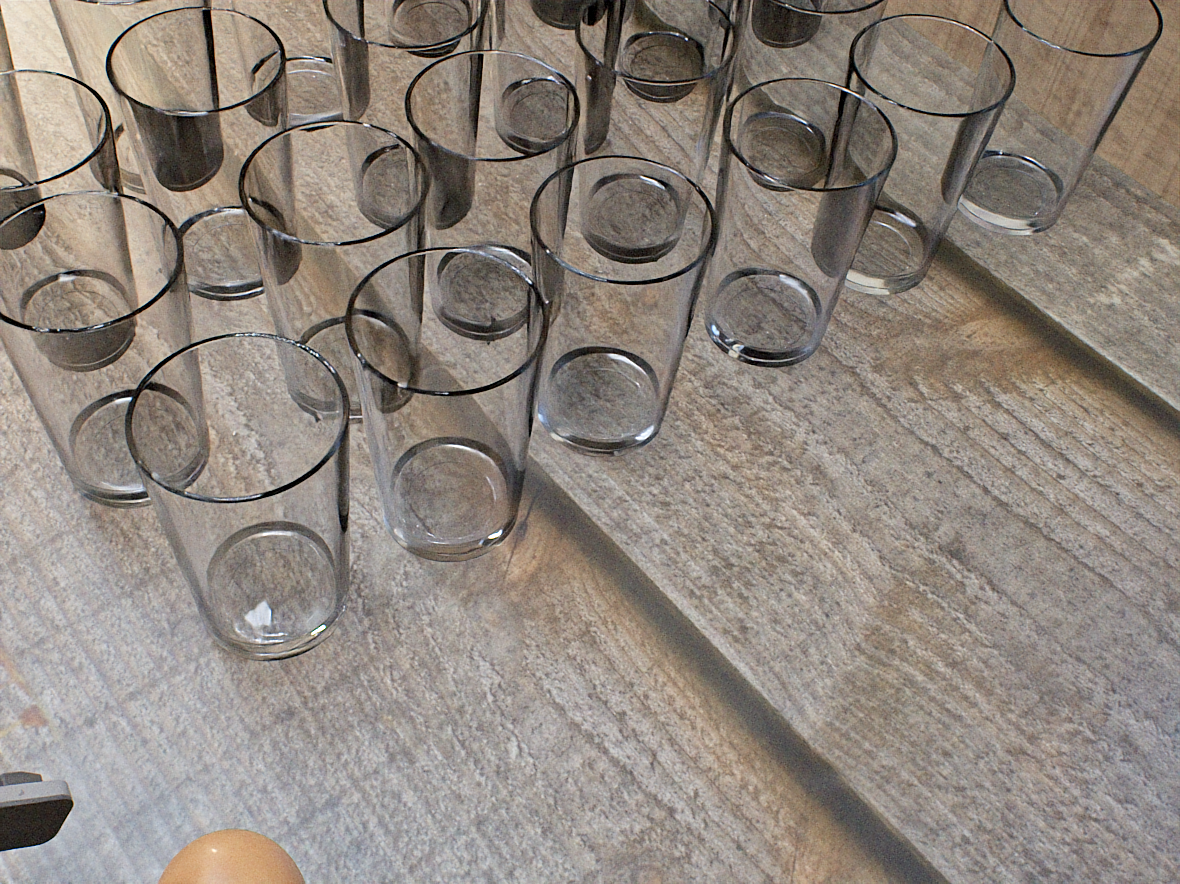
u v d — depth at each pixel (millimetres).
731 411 566
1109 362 597
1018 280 626
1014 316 611
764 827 454
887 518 537
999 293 619
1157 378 593
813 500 540
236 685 474
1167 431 574
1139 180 961
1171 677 500
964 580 521
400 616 495
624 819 453
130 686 472
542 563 513
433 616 496
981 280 624
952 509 541
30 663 475
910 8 1050
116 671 475
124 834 440
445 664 484
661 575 513
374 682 478
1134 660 504
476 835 446
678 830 452
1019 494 548
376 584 503
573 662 488
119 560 503
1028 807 465
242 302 587
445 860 441
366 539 515
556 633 495
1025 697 491
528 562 513
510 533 521
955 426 568
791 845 451
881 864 449
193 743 460
